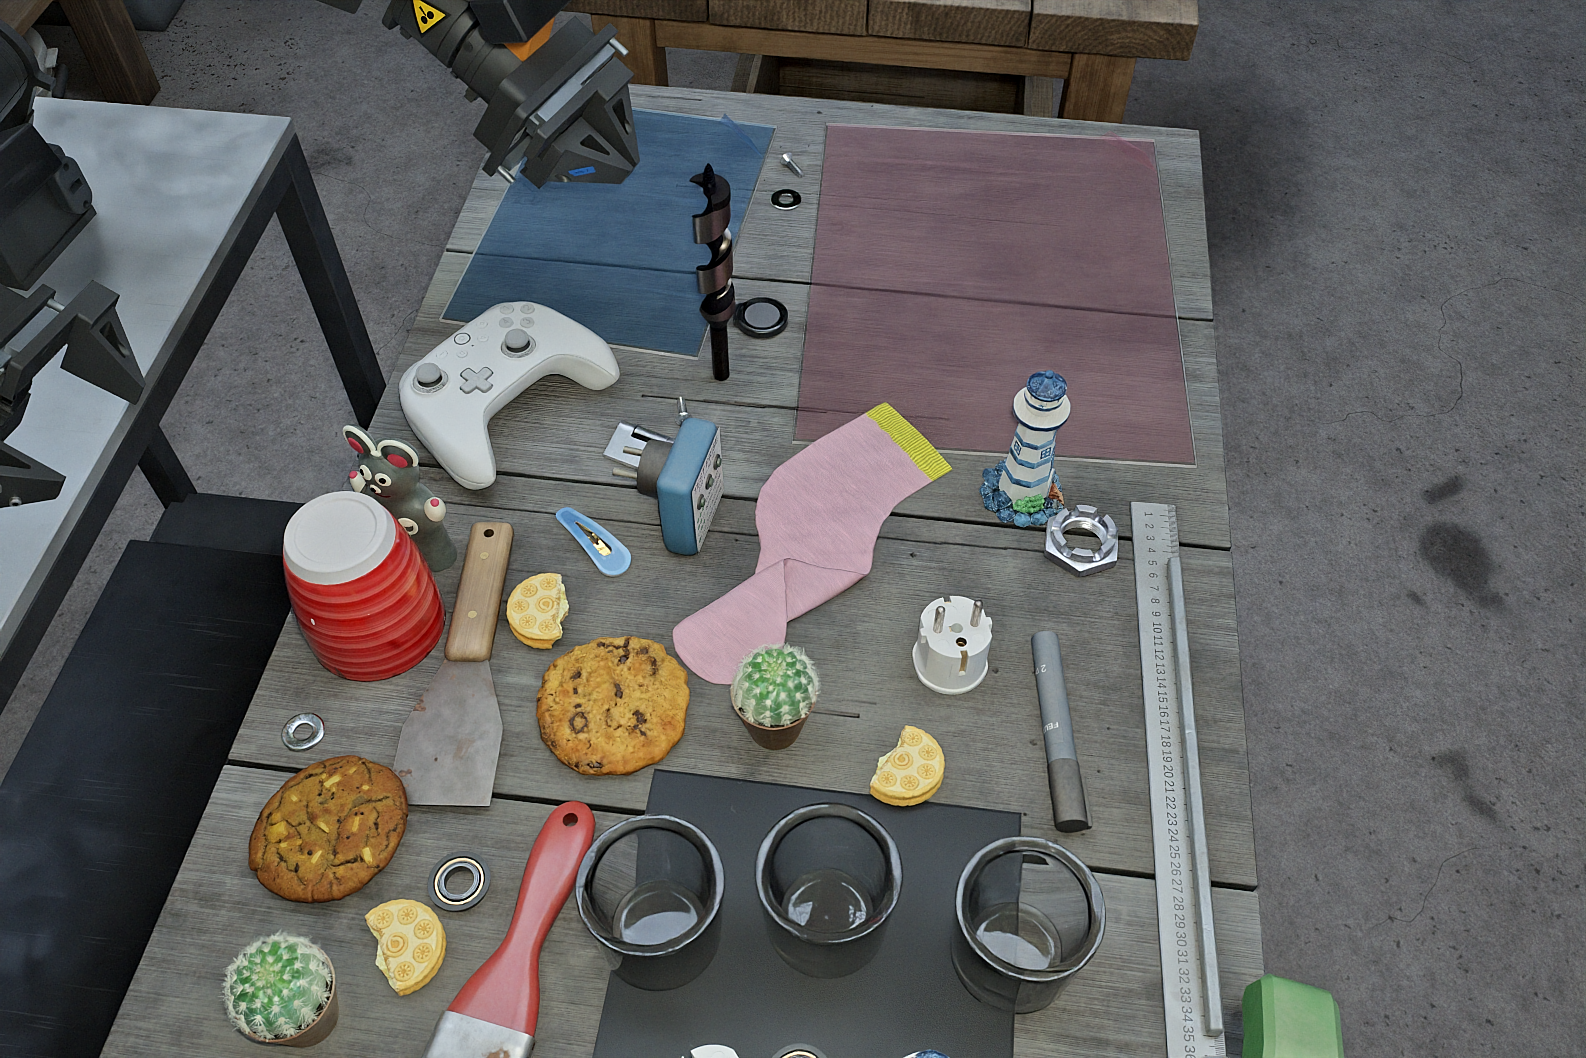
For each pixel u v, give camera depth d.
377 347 2.072
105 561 1.828
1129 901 0.742
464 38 0.823
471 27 0.818
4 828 1.253
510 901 0.741
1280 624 1.771
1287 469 1.930
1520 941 1.517
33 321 0.738
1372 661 1.737
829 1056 0.688
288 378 2.032
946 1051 0.689
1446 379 2.037
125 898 1.212
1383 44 2.560
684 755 0.795
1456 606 1.789
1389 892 1.551
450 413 0.895
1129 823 0.770
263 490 1.902
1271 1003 0.455
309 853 0.737
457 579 0.870
